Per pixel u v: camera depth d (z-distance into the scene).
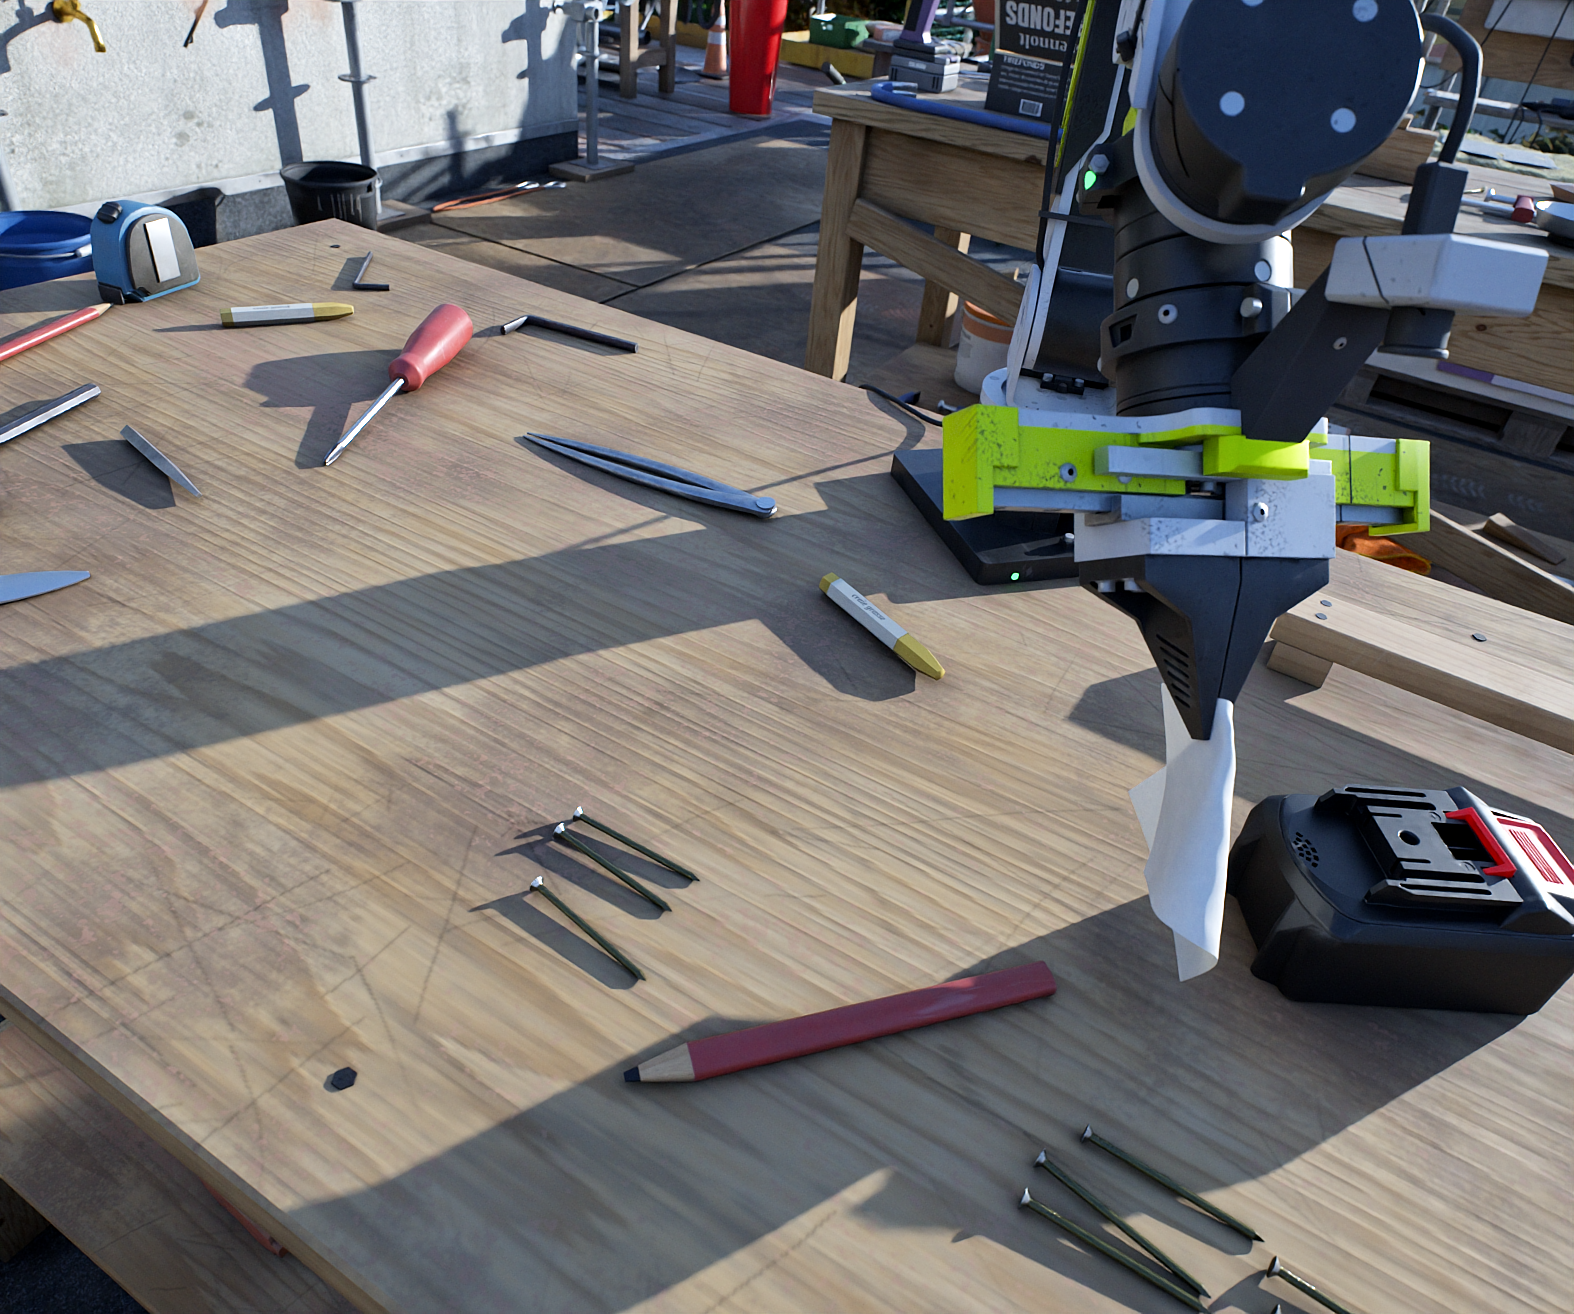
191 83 3.133
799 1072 0.360
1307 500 0.348
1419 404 3.426
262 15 3.240
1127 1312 0.310
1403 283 0.264
